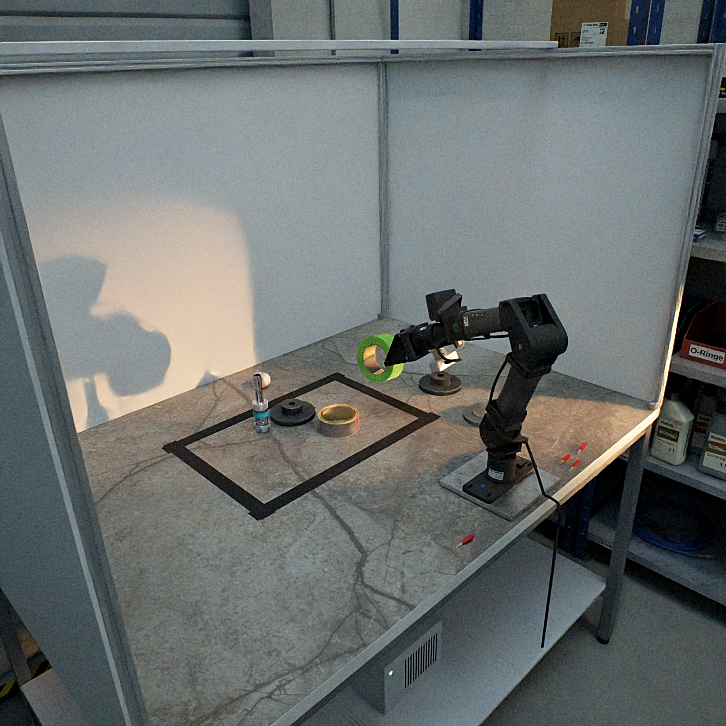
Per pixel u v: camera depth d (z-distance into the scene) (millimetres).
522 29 2483
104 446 1635
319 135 1973
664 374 1691
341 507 1386
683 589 2301
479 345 2137
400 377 1947
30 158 1433
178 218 1726
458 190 2002
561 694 1935
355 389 1883
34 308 540
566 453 1549
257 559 1246
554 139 1725
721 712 1860
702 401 2081
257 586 1181
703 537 2327
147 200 1651
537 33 2446
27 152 1425
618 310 1748
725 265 2228
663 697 1912
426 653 1692
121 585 1191
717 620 2168
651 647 2078
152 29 1758
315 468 1522
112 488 1470
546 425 1670
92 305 1629
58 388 569
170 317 1795
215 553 1264
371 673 1615
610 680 1972
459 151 1955
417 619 1141
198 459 1569
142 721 753
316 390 1885
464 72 1857
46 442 582
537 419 1699
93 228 1576
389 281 2346
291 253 2029
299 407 1725
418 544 1272
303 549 1268
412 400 1813
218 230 1822
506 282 1982
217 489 1456
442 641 1844
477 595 1999
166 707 959
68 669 913
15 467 723
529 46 1556
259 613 1122
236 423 1723
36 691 1723
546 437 1617
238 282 1920
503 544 1299
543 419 1698
